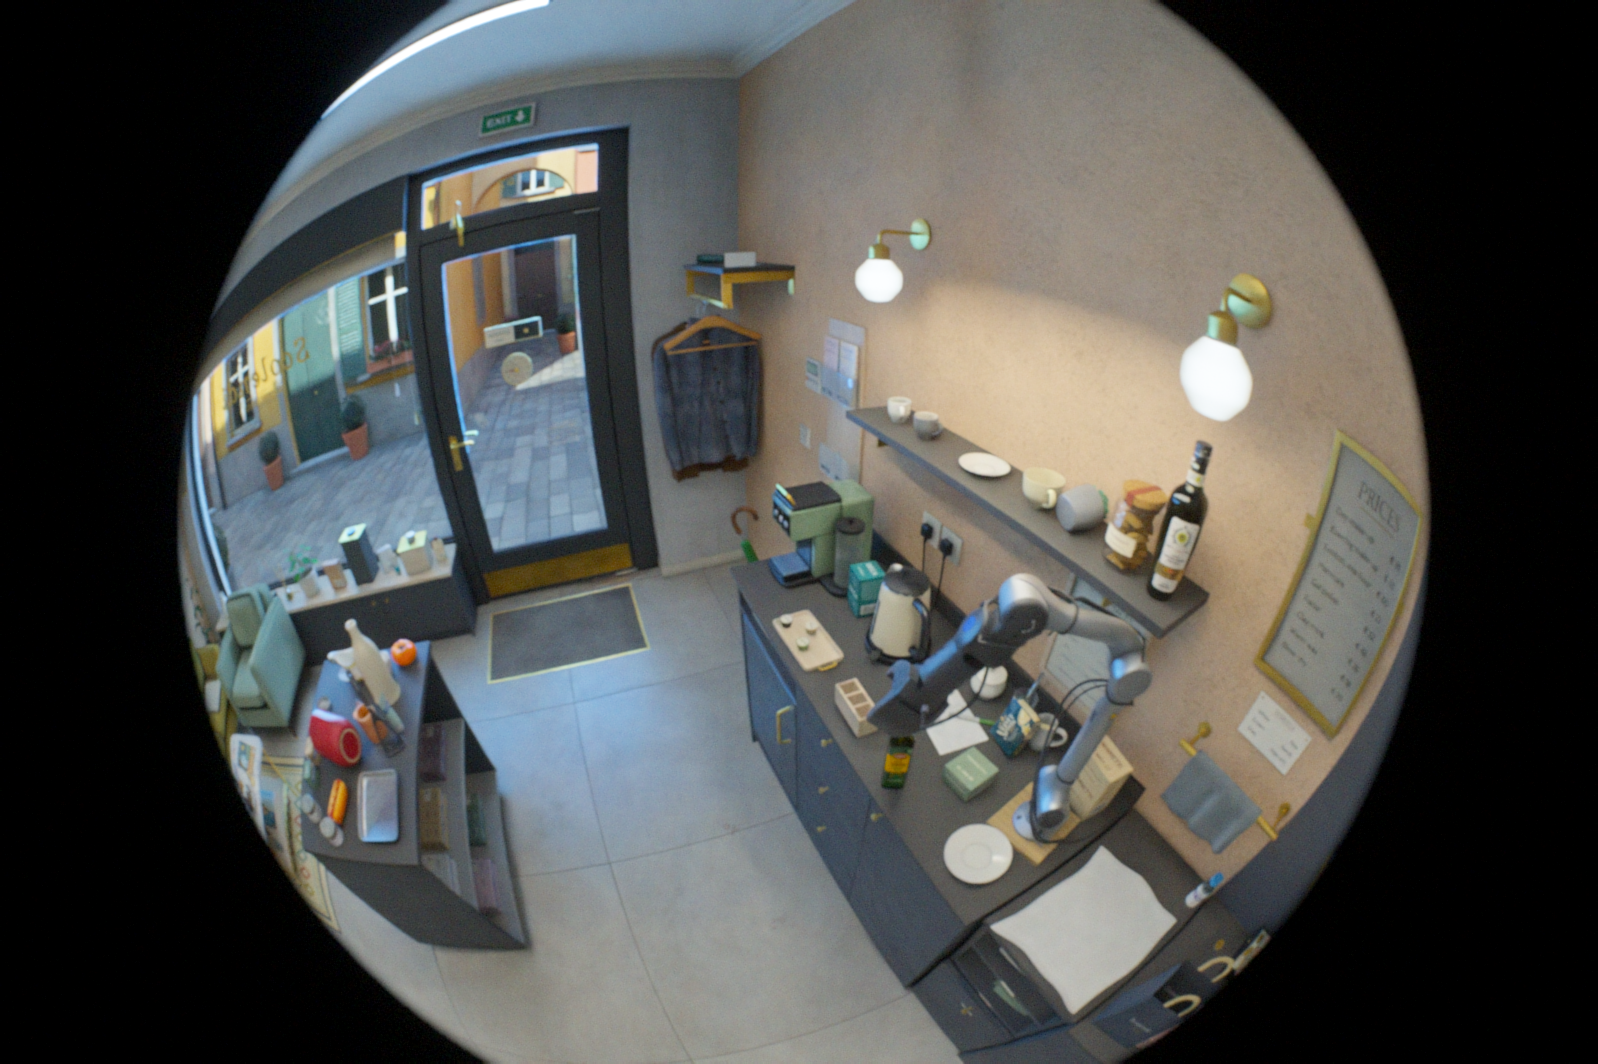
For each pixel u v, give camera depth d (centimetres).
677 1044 96.3
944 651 75.0
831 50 132.7
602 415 280.0
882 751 113.5
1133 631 66.8
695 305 261.3
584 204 221.3
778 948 136.7
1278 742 56.7
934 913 89.5
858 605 152.5
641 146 208.4
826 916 148.6
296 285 150.5
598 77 175.7
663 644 273.8
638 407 285.5
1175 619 69.1
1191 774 69.6
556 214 218.6
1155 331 75.0
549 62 144.2
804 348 209.3
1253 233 48.1
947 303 126.4
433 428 236.7
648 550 327.4
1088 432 96.1
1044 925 70.3
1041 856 84.0
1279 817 49.8
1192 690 78.5
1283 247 43.2
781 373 236.3
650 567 333.3
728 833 179.6
